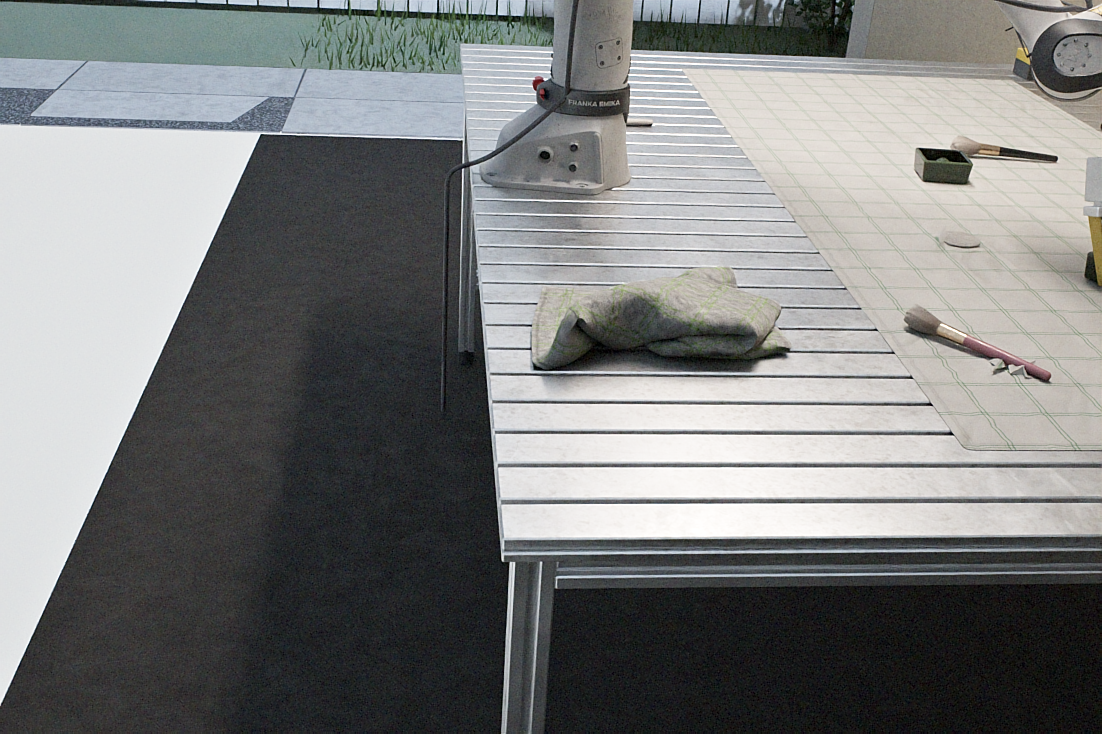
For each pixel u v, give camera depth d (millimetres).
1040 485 1089
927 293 1474
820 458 1110
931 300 1455
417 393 2723
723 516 1015
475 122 2030
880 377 1272
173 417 2567
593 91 1703
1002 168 1963
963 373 1282
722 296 1326
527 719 1079
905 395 1231
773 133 2071
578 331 1243
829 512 1030
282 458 2447
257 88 4912
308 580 2099
